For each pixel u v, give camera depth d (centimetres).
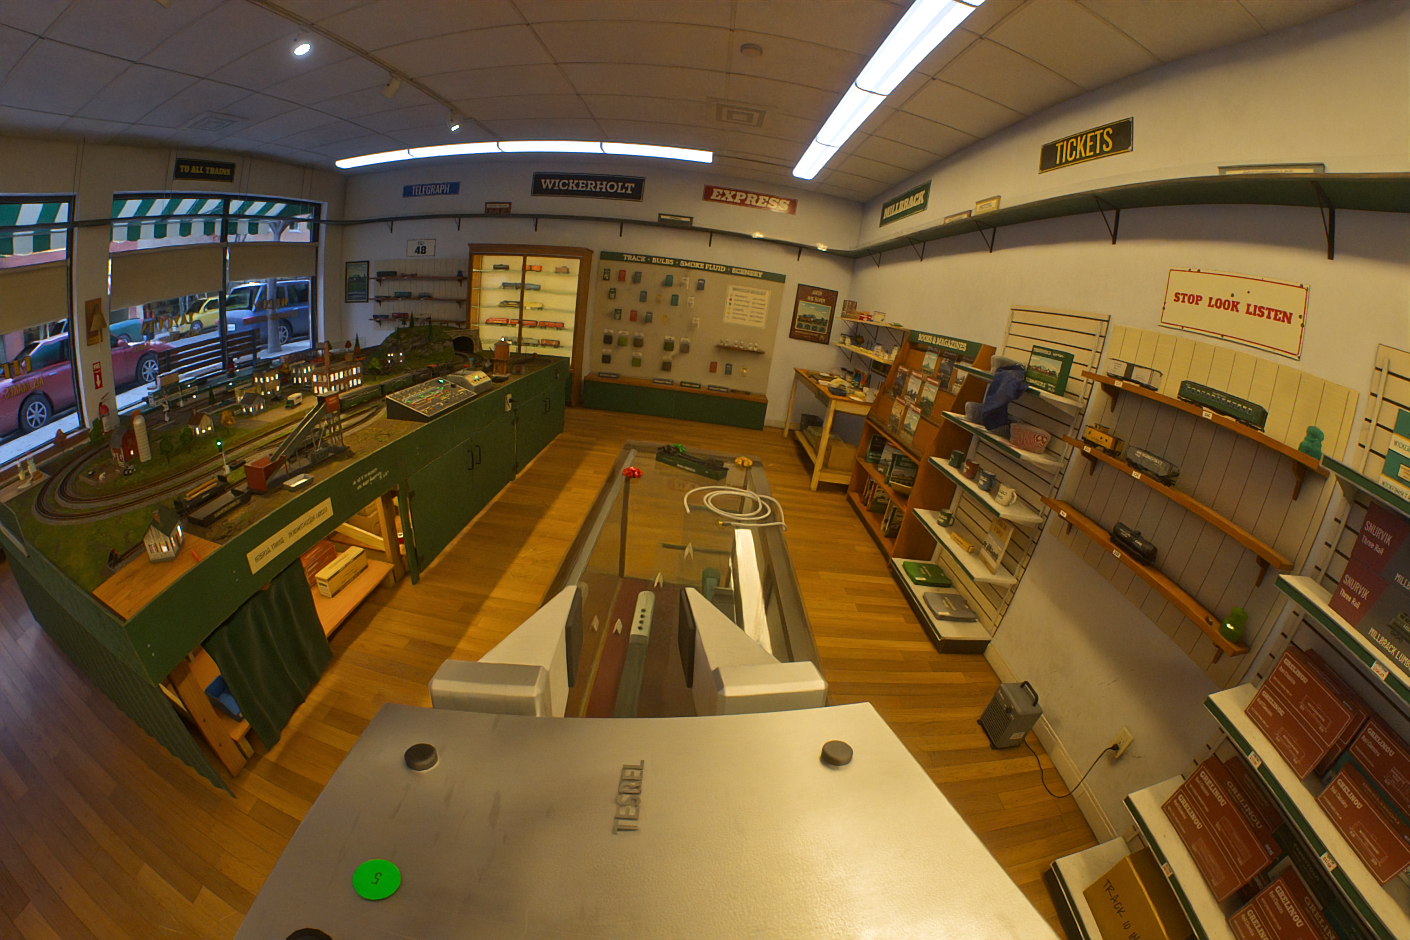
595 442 475.0
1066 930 88.4
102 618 53.9
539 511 320.0
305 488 136.6
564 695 13.1
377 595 205.5
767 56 217.4
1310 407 66.8
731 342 596.2
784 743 8.4
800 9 161.1
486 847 5.2
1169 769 102.1
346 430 192.3
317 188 428.0
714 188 520.6
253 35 99.9
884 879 5.1
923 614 251.1
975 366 260.7
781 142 370.8
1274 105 47.4
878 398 386.5
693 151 424.3
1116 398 159.0
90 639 63.5
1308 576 65.7
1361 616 37.0
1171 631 118.9
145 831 52.6
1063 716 165.3
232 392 225.8
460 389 267.1
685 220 534.8
